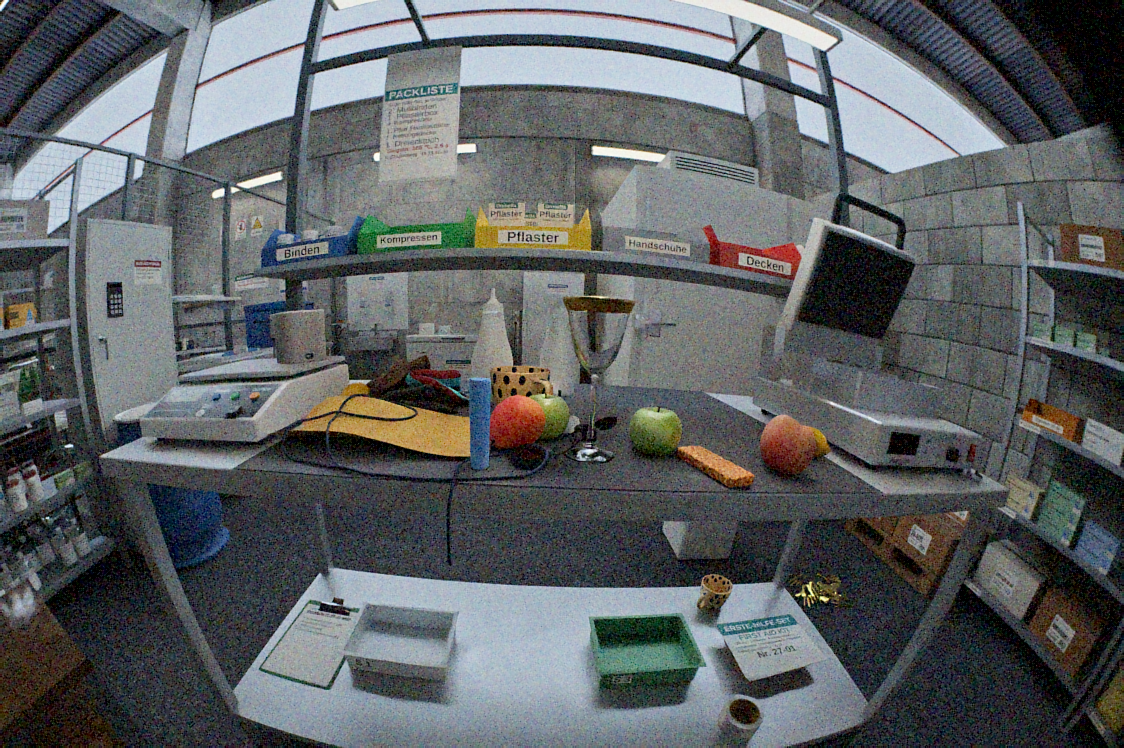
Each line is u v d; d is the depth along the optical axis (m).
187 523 1.493
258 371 0.615
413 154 0.885
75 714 0.537
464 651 1.025
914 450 0.458
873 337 0.706
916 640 0.552
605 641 1.055
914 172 1.422
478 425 0.459
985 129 2.167
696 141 3.601
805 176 3.530
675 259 0.757
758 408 0.907
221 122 3.818
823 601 1.351
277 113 3.818
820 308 0.689
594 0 3.065
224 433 0.534
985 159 0.757
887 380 0.532
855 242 0.561
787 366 2.741
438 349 4.037
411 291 4.515
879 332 0.692
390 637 1.053
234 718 0.728
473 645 1.048
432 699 0.862
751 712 0.740
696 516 0.436
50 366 4.786
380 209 4.196
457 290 4.482
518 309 4.510
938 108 2.487
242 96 3.680
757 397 0.859
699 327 2.647
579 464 0.501
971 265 1.189
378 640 1.037
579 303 0.443
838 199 0.541
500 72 3.602
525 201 4.085
